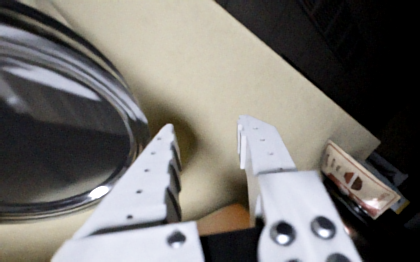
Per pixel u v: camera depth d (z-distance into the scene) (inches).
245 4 37.18
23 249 7.62
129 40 5.20
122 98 2.91
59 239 8.25
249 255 2.05
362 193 16.60
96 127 3.08
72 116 2.81
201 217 13.63
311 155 17.00
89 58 2.43
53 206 3.53
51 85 2.47
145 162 2.93
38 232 7.49
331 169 18.15
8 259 7.56
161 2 5.05
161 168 2.87
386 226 85.43
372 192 15.71
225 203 14.20
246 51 7.24
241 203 15.68
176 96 6.91
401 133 132.27
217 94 7.77
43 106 2.57
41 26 2.18
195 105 7.56
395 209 20.88
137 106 3.11
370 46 67.69
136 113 3.17
